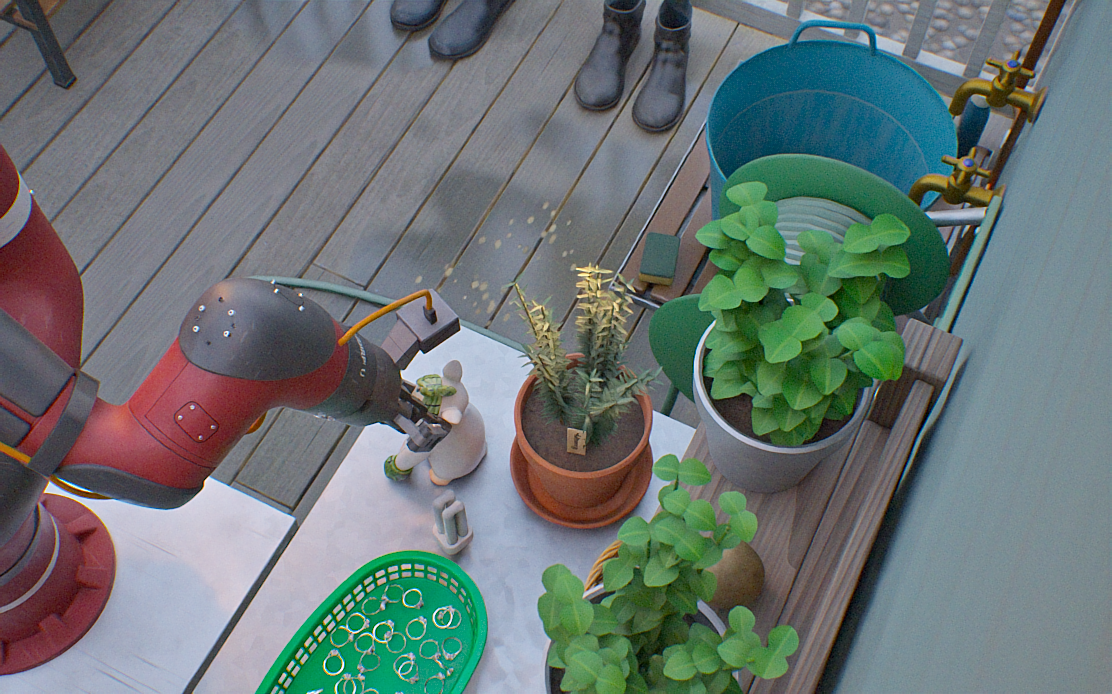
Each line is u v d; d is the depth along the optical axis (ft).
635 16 9.049
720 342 3.113
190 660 4.808
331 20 9.507
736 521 2.514
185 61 9.298
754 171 6.037
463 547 4.343
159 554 5.016
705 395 3.286
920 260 5.990
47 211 8.623
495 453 4.604
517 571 4.380
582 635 2.464
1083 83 3.918
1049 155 3.863
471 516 4.481
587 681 2.399
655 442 4.627
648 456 4.497
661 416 4.680
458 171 8.806
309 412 3.635
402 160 8.852
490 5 9.326
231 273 8.428
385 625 4.281
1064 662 0.988
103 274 8.371
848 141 8.378
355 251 8.468
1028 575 1.186
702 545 2.509
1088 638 0.962
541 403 4.279
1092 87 3.411
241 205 8.653
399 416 3.924
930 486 2.874
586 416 3.803
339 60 9.309
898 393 3.550
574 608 2.458
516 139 8.948
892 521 3.695
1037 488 1.471
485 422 4.667
